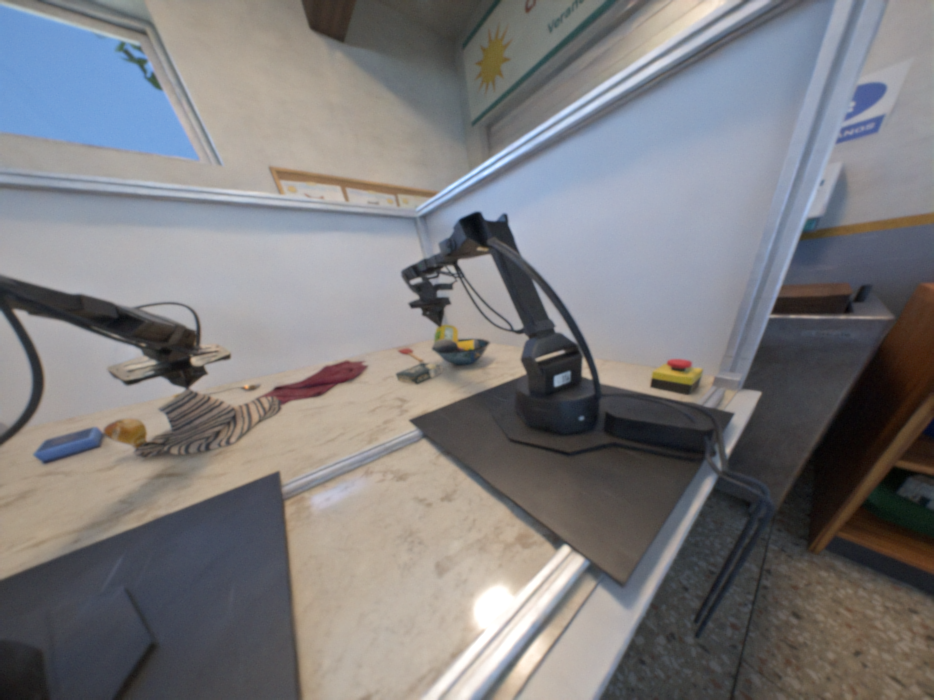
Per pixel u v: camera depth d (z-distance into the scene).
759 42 0.379
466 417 0.467
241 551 0.250
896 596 0.621
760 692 0.503
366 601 0.216
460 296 1.195
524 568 0.229
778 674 0.522
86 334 0.714
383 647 0.187
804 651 0.549
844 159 0.812
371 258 1.100
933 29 0.655
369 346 1.197
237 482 0.384
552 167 0.665
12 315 0.222
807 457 0.674
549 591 0.197
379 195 1.593
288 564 0.236
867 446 0.648
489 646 0.172
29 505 0.380
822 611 0.608
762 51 0.380
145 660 0.176
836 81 0.333
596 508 0.258
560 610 0.198
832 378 0.587
